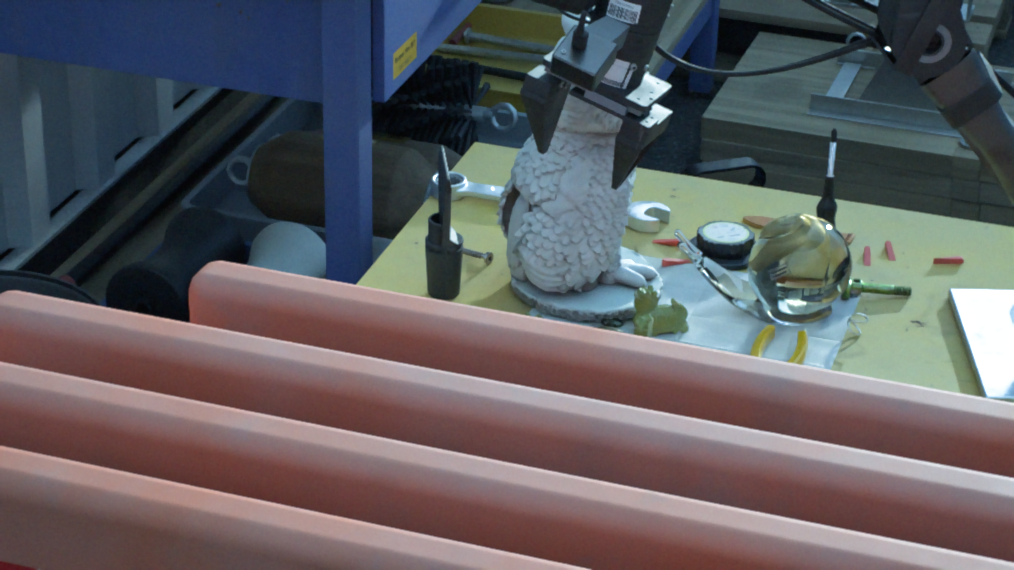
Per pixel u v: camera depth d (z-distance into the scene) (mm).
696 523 1110
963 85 1986
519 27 3704
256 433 1174
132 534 1118
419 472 1147
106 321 1274
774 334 2149
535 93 1997
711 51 4019
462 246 2205
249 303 1315
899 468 1156
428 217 2377
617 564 1126
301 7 2340
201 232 2868
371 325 1294
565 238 2145
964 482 1146
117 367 1269
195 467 1185
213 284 1322
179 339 1259
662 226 2369
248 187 3053
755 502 1173
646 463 1184
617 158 2007
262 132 3263
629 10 1939
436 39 2506
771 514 1173
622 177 2032
